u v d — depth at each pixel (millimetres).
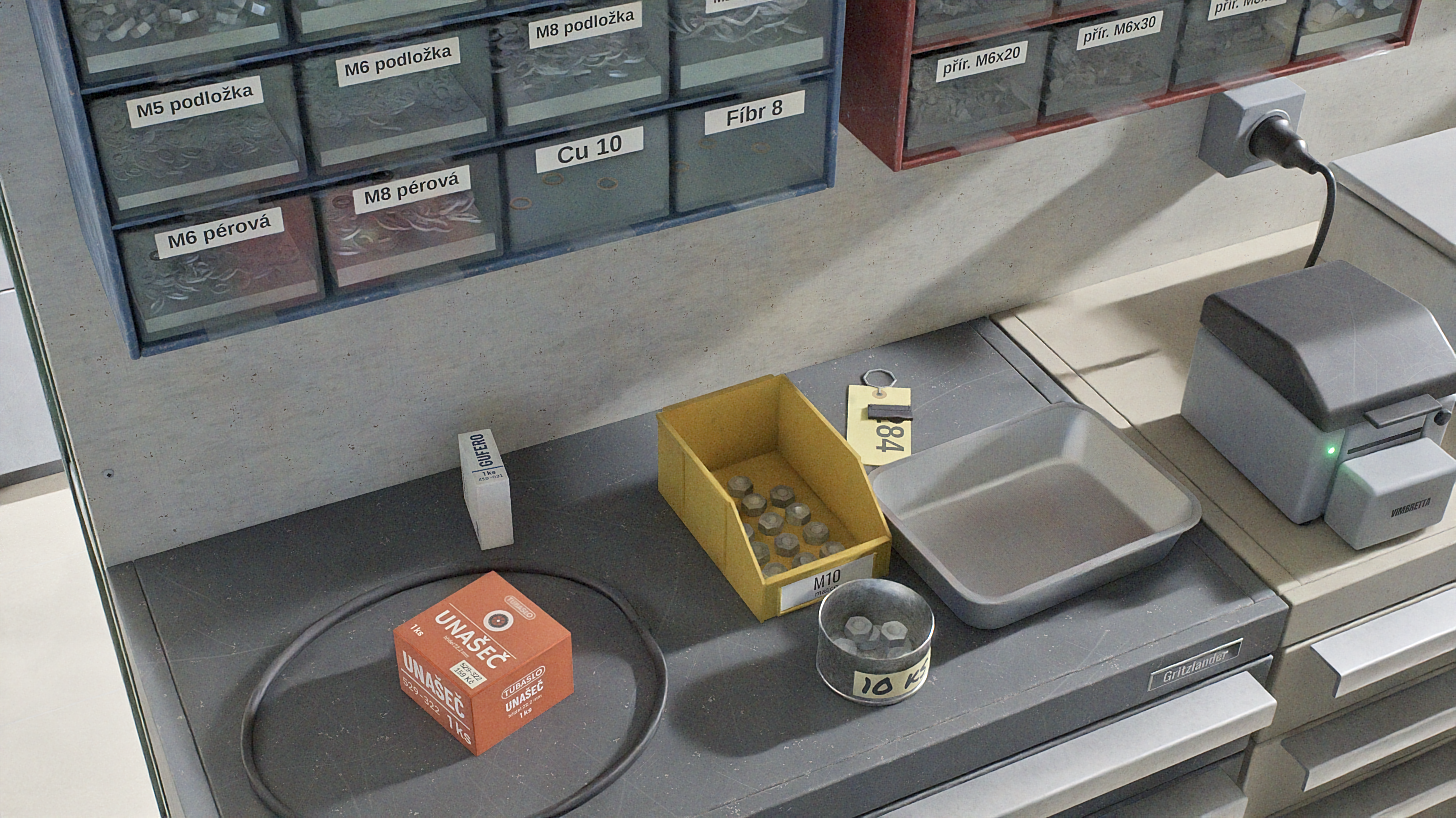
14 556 2617
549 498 1343
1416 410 1282
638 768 1138
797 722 1172
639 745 1142
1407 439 1322
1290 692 1336
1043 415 1366
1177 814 1315
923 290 1496
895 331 1508
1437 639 1321
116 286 987
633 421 1419
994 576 1284
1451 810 1598
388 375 1294
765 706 1182
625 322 1367
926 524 1327
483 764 1138
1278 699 1334
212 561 1282
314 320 1238
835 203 1396
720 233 1360
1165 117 1510
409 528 1314
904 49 1146
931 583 1263
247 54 951
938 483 1338
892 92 1174
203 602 1249
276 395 1260
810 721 1173
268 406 1262
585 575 1266
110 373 1189
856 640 1213
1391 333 1305
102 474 1231
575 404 1392
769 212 1370
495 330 1315
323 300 1060
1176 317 1549
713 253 1368
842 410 1436
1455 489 1373
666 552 1299
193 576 1269
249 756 1130
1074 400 1459
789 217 1382
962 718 1178
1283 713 1350
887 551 1268
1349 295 1343
